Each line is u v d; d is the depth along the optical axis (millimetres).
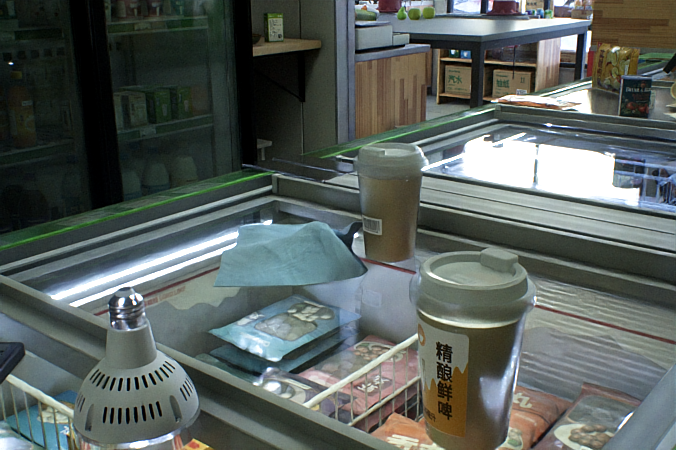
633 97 1793
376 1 7081
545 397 1083
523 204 1181
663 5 3752
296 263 1002
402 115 3535
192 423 598
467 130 1855
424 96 3645
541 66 6562
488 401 606
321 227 1018
